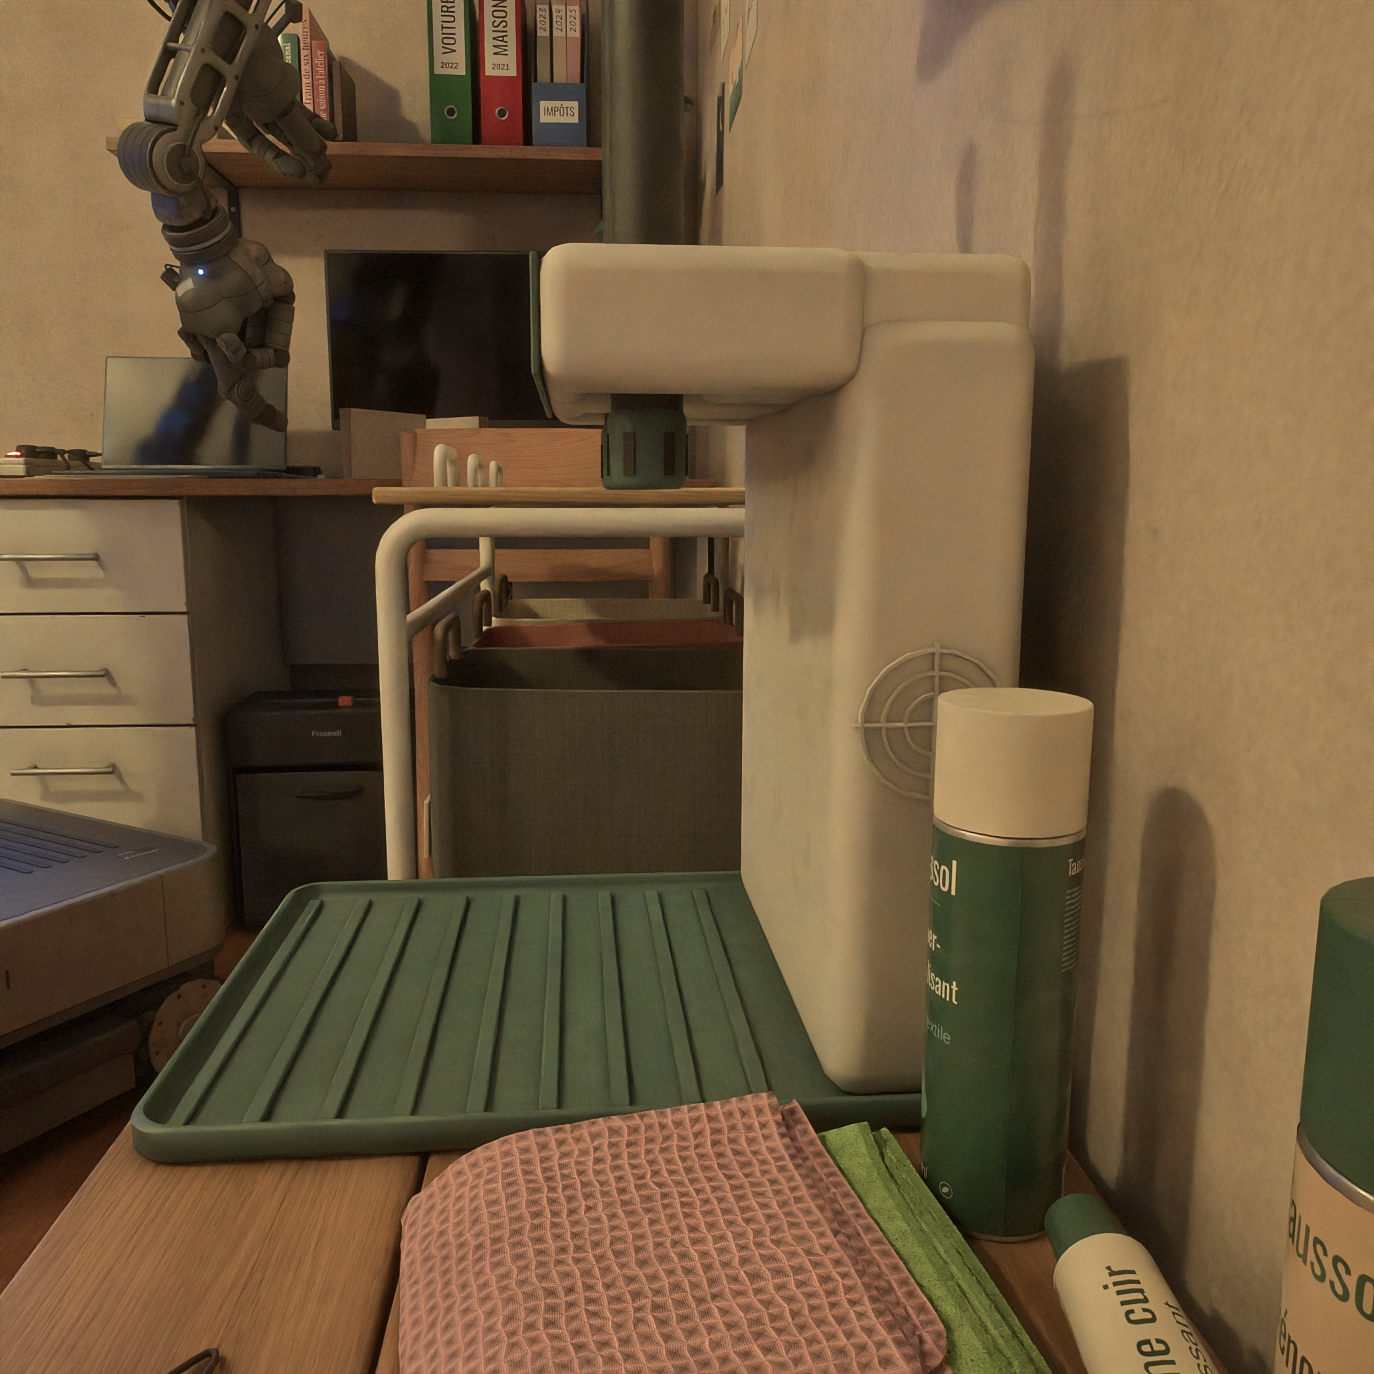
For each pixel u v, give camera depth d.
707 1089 0.494
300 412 2.284
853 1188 0.402
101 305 2.226
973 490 0.439
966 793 0.384
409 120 2.210
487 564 1.490
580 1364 0.309
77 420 2.258
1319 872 0.332
